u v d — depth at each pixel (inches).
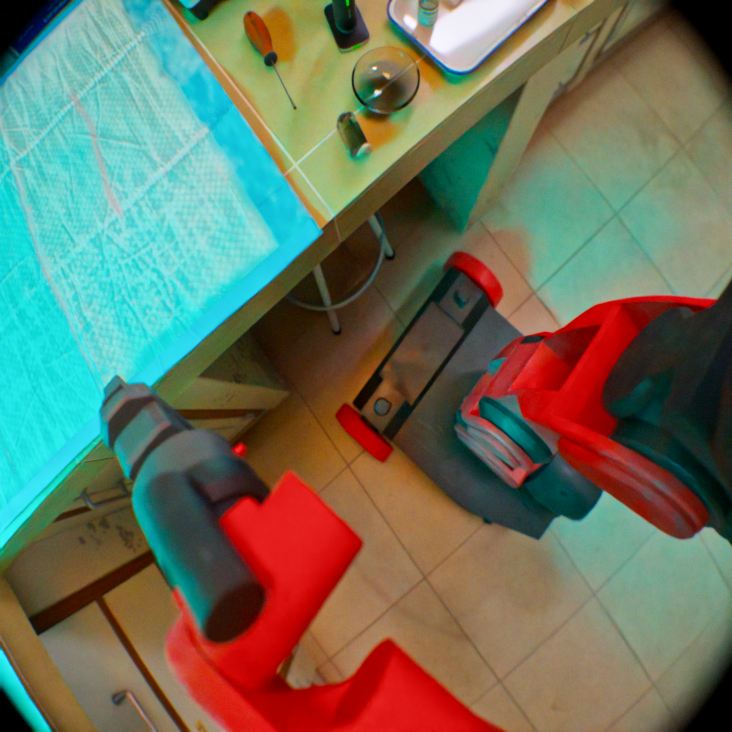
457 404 44.14
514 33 17.69
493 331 44.45
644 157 51.37
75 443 17.51
